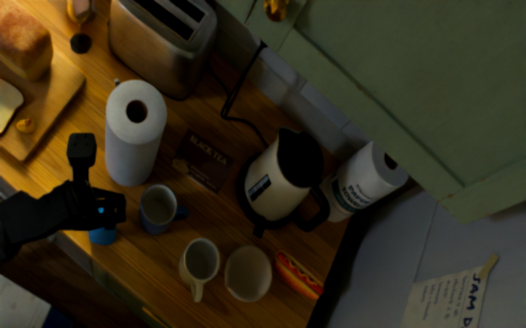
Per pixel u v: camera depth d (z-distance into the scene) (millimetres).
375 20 508
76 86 1008
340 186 1055
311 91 1129
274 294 1049
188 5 1010
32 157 940
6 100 922
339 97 622
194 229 1028
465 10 435
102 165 995
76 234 925
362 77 582
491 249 699
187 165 1013
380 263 1057
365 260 1148
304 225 1045
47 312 941
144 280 948
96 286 1730
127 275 938
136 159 865
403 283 906
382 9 492
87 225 698
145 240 978
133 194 1001
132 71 1091
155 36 947
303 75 631
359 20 521
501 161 542
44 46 910
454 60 484
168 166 1054
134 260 954
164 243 992
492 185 569
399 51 519
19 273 1633
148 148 840
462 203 627
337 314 1117
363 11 509
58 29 1059
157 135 823
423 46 495
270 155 961
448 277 765
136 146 809
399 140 613
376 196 987
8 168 912
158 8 979
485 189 581
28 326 917
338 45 567
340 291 1183
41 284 1652
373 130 629
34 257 1674
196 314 966
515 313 575
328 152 1242
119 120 805
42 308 940
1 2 877
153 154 900
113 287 1519
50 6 1071
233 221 1071
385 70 552
